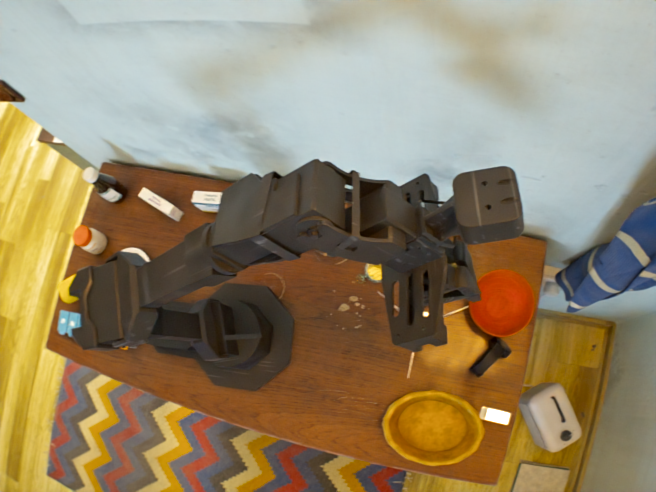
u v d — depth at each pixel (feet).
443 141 2.110
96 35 1.833
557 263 3.398
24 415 6.111
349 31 1.522
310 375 2.885
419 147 2.232
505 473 4.884
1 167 7.572
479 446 2.581
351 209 1.197
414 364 2.797
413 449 2.588
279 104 2.161
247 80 2.006
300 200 1.066
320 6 1.425
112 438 5.781
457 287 1.292
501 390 2.655
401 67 1.652
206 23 1.639
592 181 2.028
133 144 3.174
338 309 2.973
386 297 1.303
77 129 3.123
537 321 5.335
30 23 1.785
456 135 2.023
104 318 1.626
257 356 2.791
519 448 4.942
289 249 1.164
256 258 1.262
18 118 7.840
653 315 3.997
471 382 2.704
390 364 2.822
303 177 1.099
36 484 5.758
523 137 1.868
